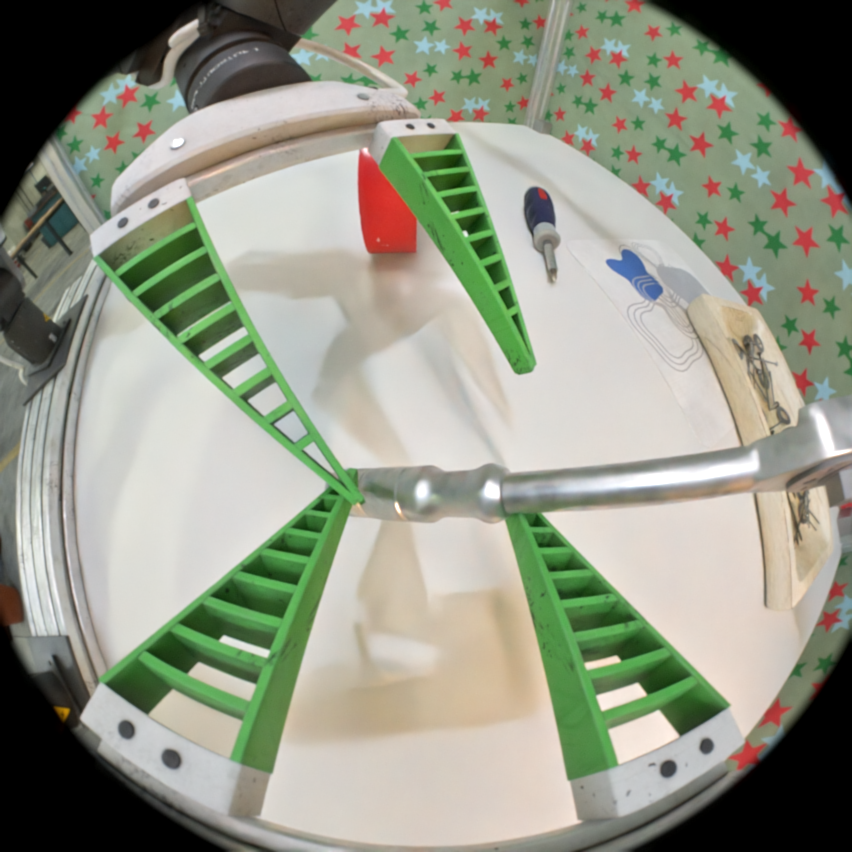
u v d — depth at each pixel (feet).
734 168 0.723
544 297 0.920
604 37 0.698
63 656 0.247
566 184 1.327
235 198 1.188
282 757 0.389
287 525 0.300
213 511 0.626
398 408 0.749
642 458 0.725
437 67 1.225
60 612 0.319
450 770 0.409
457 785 0.386
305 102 0.232
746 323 0.881
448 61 1.187
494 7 0.730
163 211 0.190
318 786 0.358
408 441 0.719
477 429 0.737
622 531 0.650
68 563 0.444
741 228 0.911
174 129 0.165
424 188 0.330
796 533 0.527
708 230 1.136
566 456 0.720
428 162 0.341
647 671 0.166
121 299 0.910
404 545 0.630
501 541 0.640
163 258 0.212
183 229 0.204
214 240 1.029
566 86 1.305
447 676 0.519
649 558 0.621
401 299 0.883
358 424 0.729
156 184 0.183
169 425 0.700
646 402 0.793
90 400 0.713
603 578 0.255
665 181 1.217
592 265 1.012
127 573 0.524
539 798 0.349
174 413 0.715
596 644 0.196
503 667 0.528
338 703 0.477
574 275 0.980
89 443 0.652
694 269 1.140
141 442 0.674
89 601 0.454
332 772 0.386
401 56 1.083
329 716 0.460
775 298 0.896
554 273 0.898
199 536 0.598
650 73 0.707
